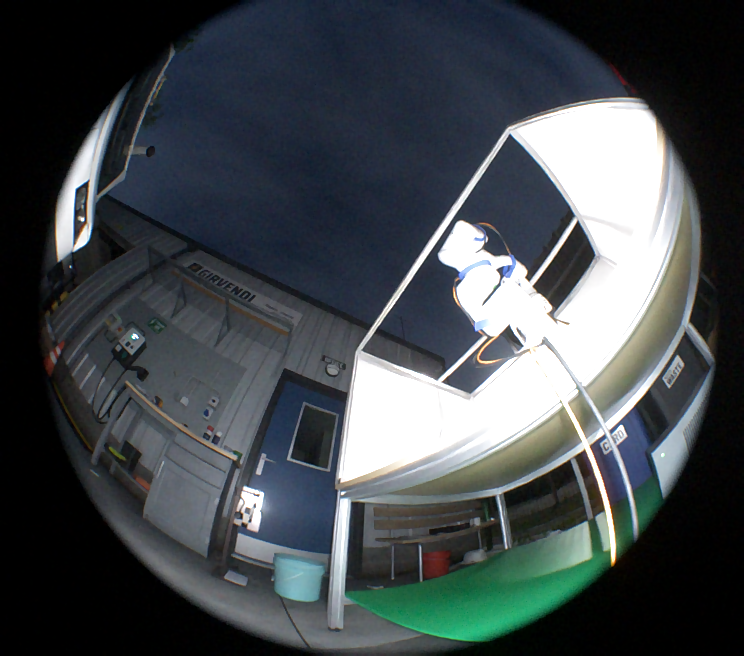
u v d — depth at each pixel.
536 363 0.285
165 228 2.559
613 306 0.170
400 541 0.902
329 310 3.585
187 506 0.493
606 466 0.476
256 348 2.249
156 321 1.530
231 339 2.140
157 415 0.793
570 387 0.205
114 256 2.395
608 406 0.407
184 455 0.755
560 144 0.472
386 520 1.300
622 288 0.157
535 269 1.678
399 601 0.204
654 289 0.104
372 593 0.275
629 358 0.254
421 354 4.055
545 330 0.339
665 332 0.211
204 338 1.901
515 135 0.657
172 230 2.663
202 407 1.363
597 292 0.944
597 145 0.275
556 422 0.372
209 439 1.200
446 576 0.394
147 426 0.836
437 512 1.521
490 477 0.655
